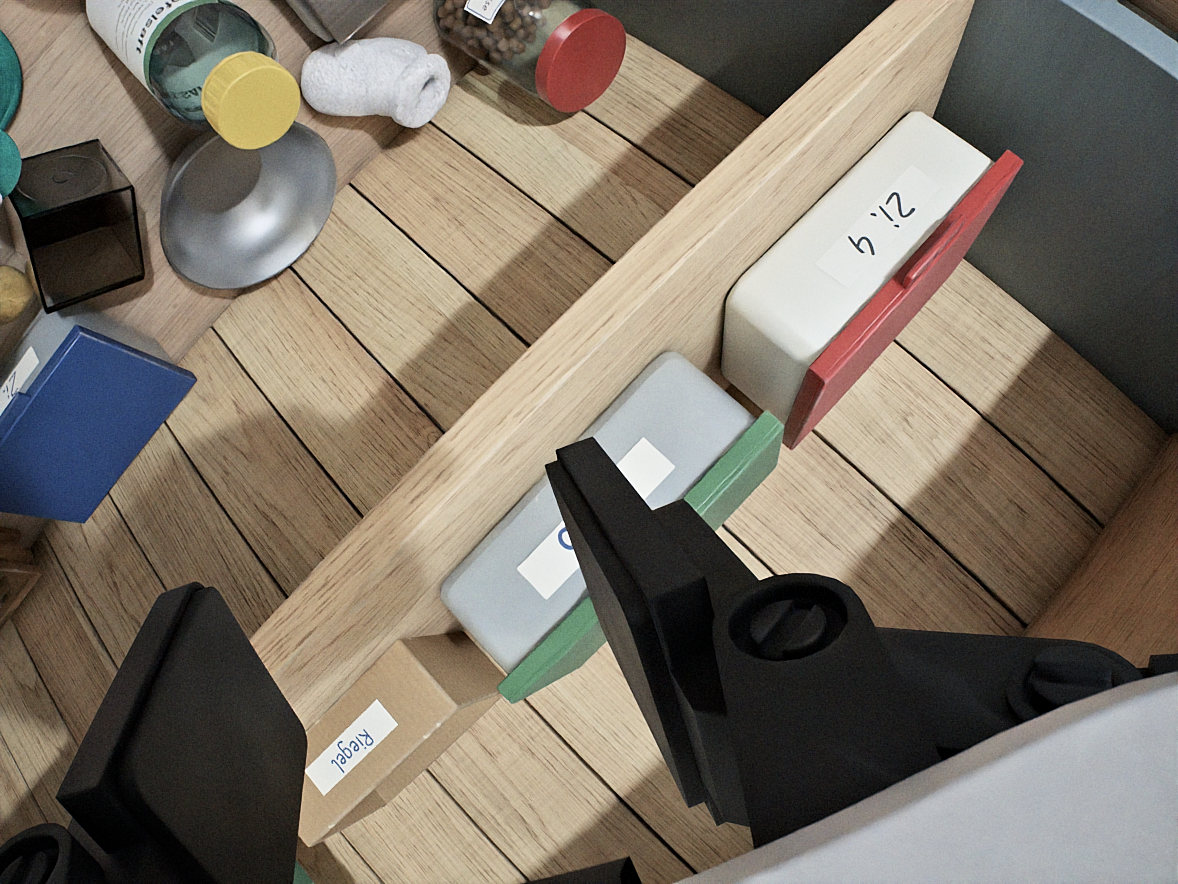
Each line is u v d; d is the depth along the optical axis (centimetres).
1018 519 45.9
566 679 49.9
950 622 45.4
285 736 9.0
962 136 40.7
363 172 64.0
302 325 61.4
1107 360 45.1
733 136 57.1
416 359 58.1
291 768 8.7
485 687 40.7
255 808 7.3
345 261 62.0
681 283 30.2
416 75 51.4
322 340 60.5
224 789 6.9
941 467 47.9
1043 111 33.7
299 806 8.5
